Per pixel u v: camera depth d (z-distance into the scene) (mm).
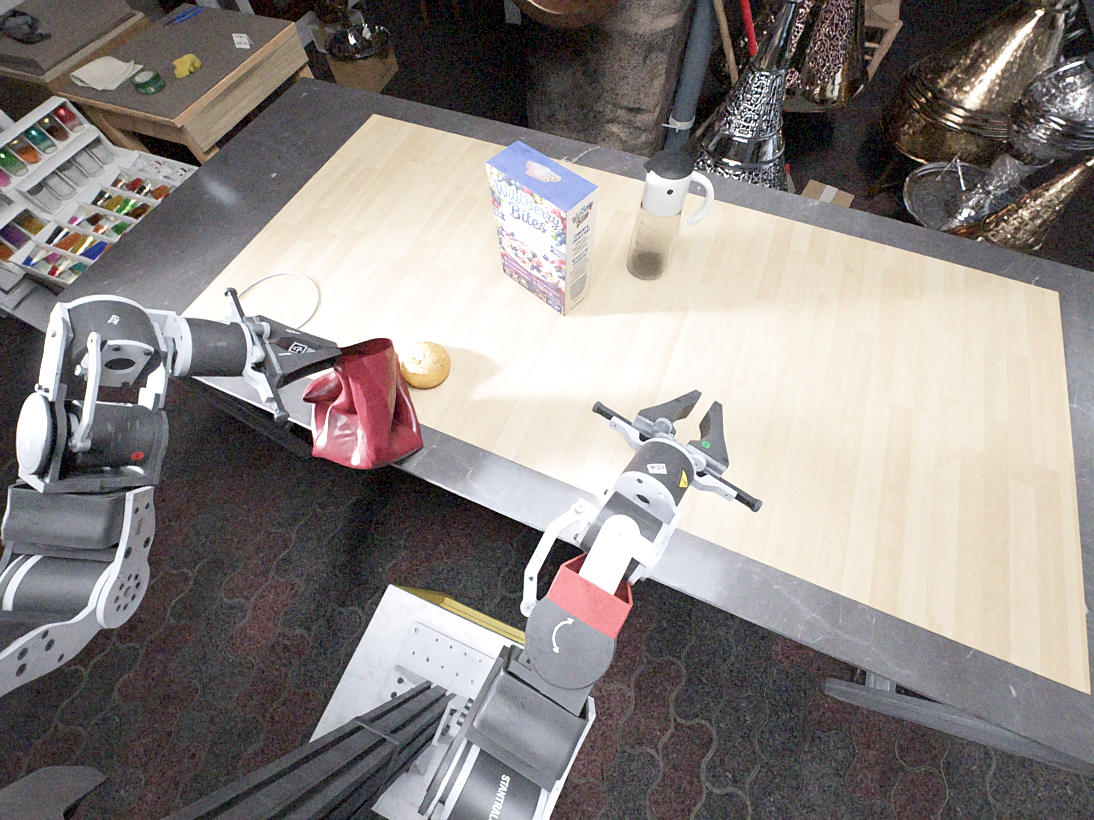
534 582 325
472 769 300
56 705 1173
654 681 1164
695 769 1080
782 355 644
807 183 1977
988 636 480
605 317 683
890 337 653
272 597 1282
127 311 355
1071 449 570
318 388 582
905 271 707
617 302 695
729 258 728
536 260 625
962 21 2561
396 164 857
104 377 351
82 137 1310
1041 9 1295
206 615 1265
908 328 659
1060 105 1094
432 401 628
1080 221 1838
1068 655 469
